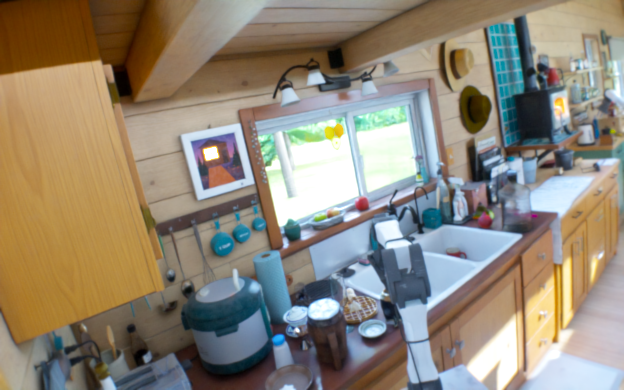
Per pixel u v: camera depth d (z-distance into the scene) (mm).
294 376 1061
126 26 866
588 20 4020
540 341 1857
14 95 562
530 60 2509
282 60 1573
